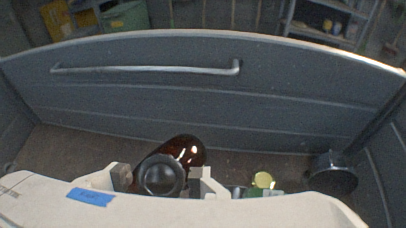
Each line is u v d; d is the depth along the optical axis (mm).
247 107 335
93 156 442
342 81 247
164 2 1657
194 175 104
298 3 1440
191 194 104
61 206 52
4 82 348
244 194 329
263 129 387
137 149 465
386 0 1026
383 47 1413
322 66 236
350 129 339
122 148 466
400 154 215
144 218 54
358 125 324
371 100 261
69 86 351
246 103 327
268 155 449
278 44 225
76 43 257
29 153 428
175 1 1641
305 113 324
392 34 1276
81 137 488
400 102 225
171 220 55
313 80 260
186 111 369
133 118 417
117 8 1359
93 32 1309
